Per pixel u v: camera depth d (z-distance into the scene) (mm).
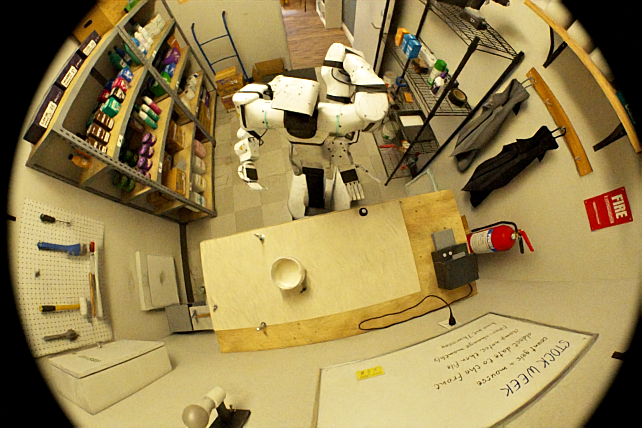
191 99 1708
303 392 502
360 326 935
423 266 986
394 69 1677
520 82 563
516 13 368
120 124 746
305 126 607
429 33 989
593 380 117
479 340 497
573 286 465
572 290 447
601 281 348
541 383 206
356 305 953
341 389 476
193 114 1663
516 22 399
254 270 986
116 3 396
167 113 1212
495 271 1072
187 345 1050
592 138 325
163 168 1425
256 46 1786
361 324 936
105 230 912
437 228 1022
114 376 358
